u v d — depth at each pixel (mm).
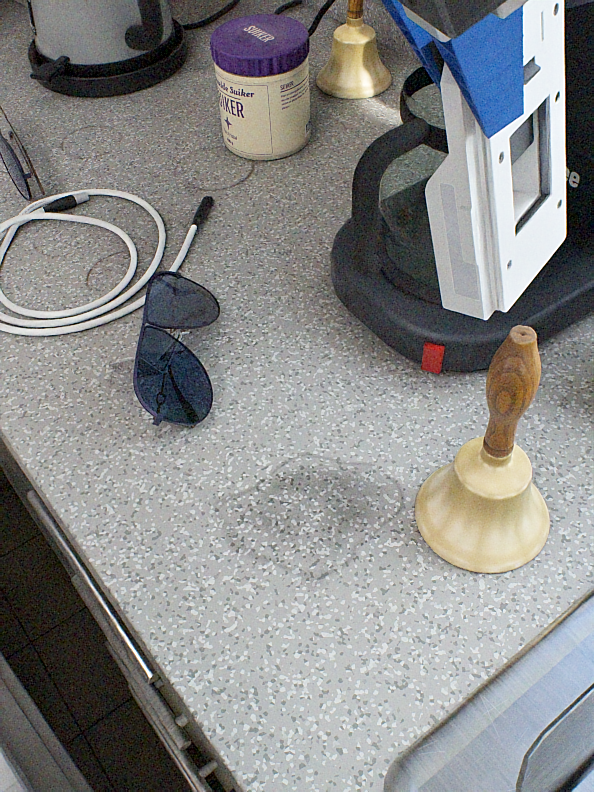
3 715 1188
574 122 573
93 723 1322
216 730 416
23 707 1205
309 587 469
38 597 1480
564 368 576
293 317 624
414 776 394
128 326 625
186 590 471
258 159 772
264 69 703
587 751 530
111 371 593
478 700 417
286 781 398
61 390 583
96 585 597
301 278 655
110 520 506
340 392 570
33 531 1577
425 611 456
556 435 536
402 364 585
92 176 768
